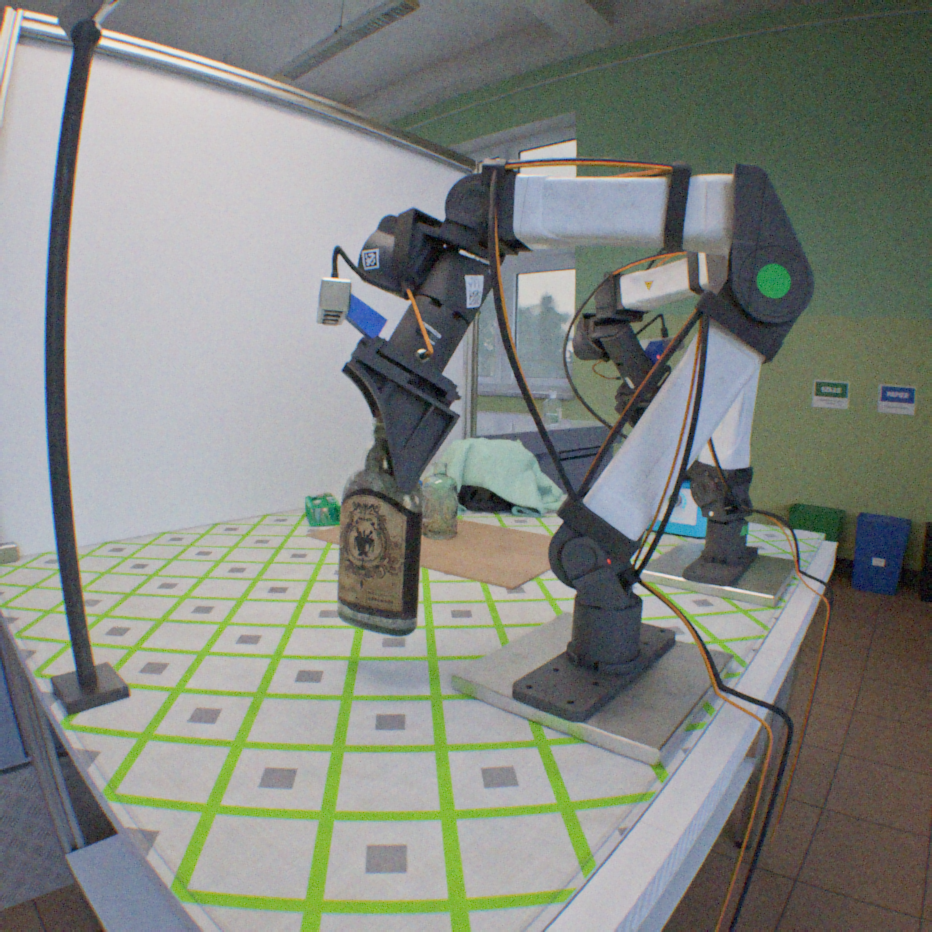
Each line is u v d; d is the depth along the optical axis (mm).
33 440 787
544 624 630
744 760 1181
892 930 838
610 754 415
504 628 656
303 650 578
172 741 397
